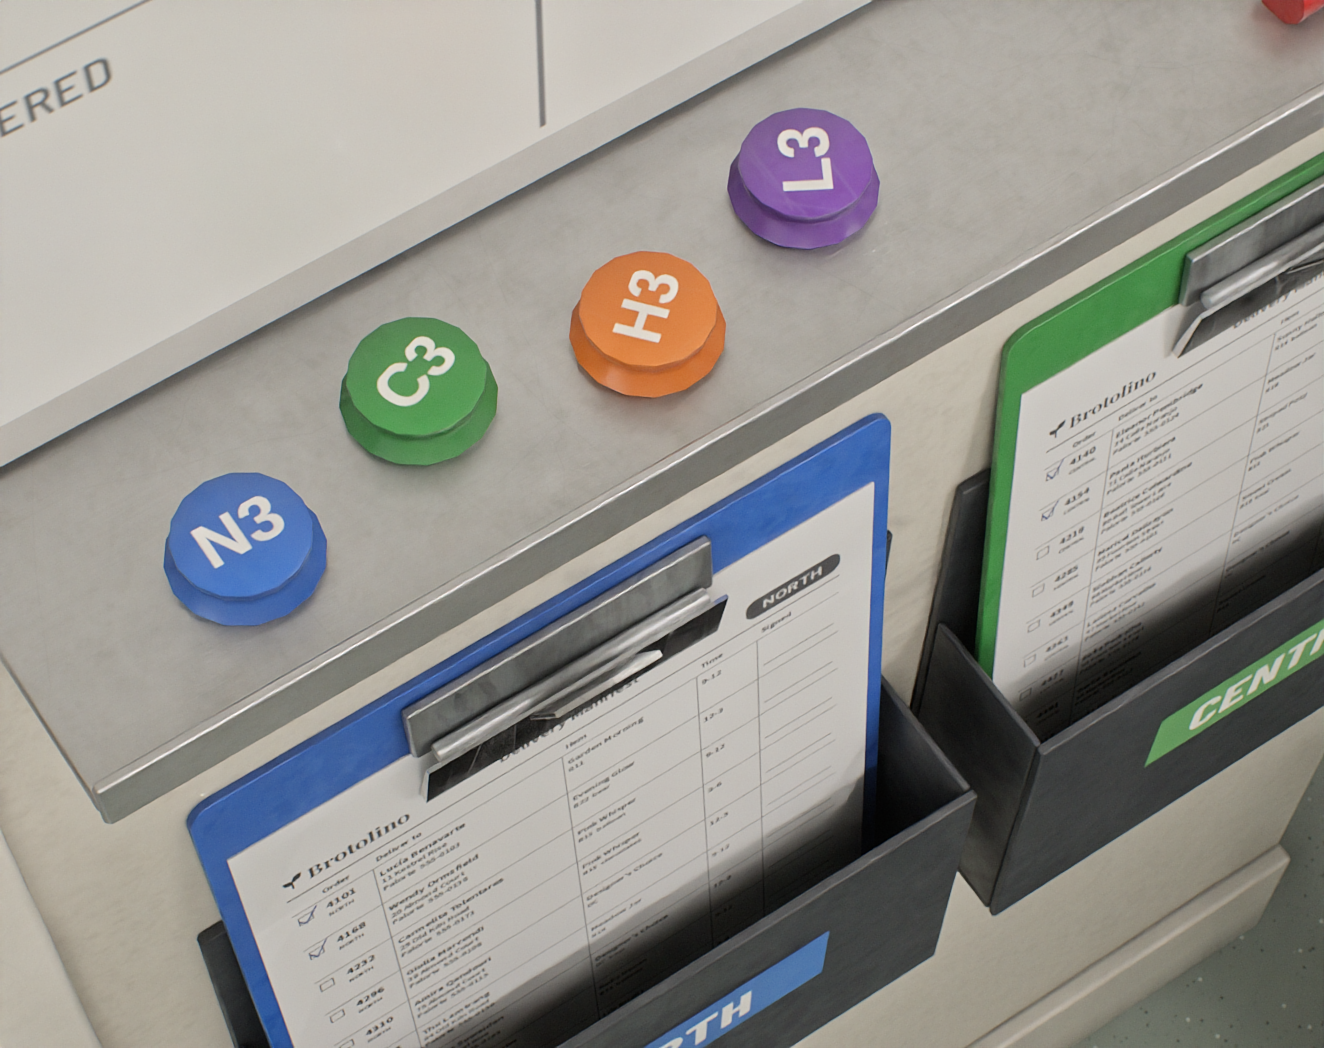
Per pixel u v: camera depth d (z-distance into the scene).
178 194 0.567
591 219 0.638
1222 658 1.042
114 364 0.600
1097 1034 1.706
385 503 0.606
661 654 0.833
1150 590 1.075
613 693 0.895
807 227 0.631
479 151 0.616
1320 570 1.041
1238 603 1.133
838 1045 1.436
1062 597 1.034
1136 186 0.644
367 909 0.905
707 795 0.986
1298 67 0.659
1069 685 1.096
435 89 0.590
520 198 0.640
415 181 0.611
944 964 1.433
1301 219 0.922
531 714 0.850
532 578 0.602
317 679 0.581
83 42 0.517
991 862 1.108
